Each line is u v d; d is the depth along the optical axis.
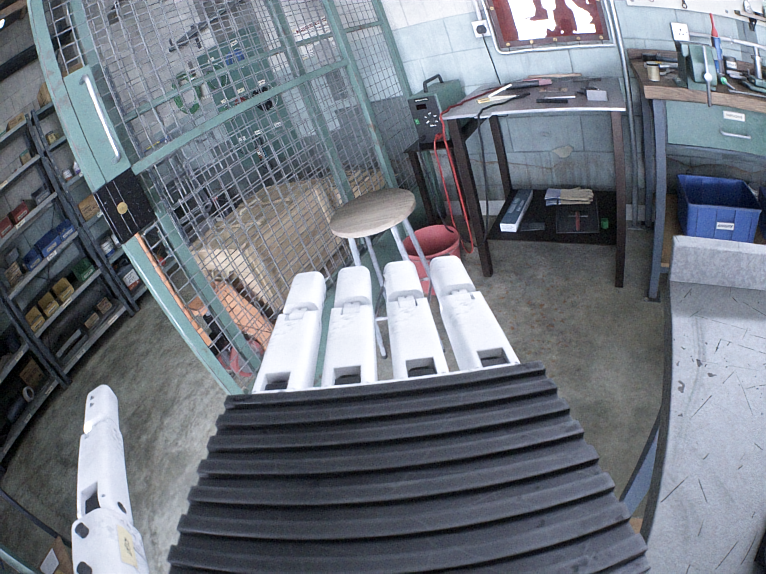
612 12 1.189
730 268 0.297
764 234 1.126
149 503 1.324
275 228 1.820
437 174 2.350
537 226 1.723
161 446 1.597
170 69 0.885
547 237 1.641
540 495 0.053
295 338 0.126
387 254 1.901
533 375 0.083
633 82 1.415
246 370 1.787
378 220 1.287
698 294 0.323
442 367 0.105
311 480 0.063
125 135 0.854
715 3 0.853
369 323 0.131
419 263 1.787
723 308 0.295
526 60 1.633
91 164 0.739
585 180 1.895
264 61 2.306
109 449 0.094
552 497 0.052
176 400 1.845
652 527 0.186
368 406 0.079
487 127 1.991
